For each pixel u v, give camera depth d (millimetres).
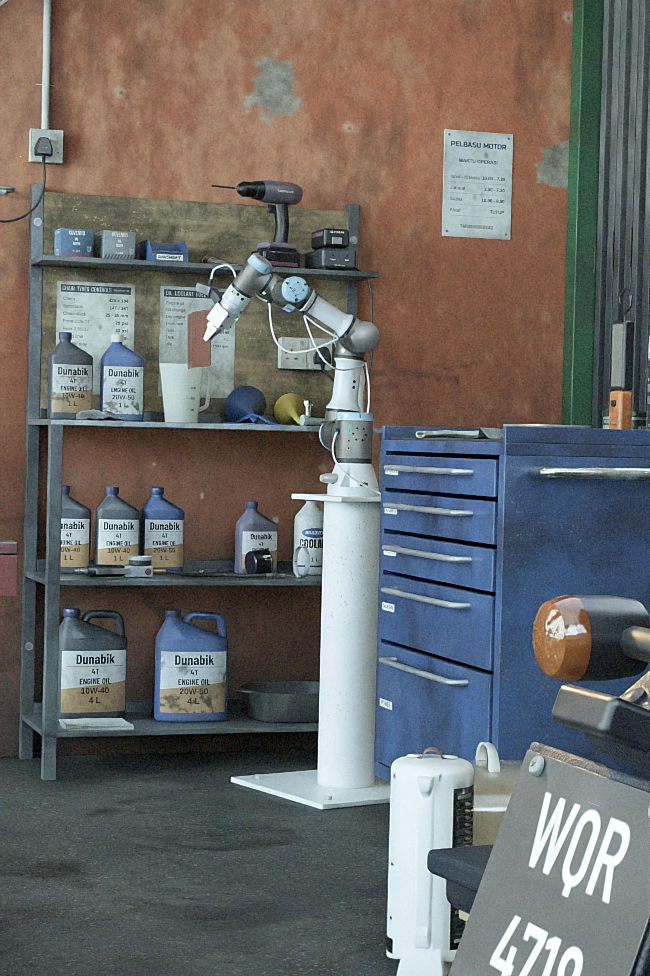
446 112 5670
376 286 5621
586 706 853
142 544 5283
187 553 5475
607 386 5658
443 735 4021
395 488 4392
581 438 3812
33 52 5299
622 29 5605
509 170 5732
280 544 5557
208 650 5234
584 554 3822
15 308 5305
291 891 3843
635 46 5528
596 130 5742
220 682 5250
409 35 5627
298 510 5571
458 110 5681
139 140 5395
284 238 5398
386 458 4360
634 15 5537
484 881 922
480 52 5696
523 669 3790
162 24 5405
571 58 5785
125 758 5370
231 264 5274
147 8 5391
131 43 5380
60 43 5320
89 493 5384
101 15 5352
